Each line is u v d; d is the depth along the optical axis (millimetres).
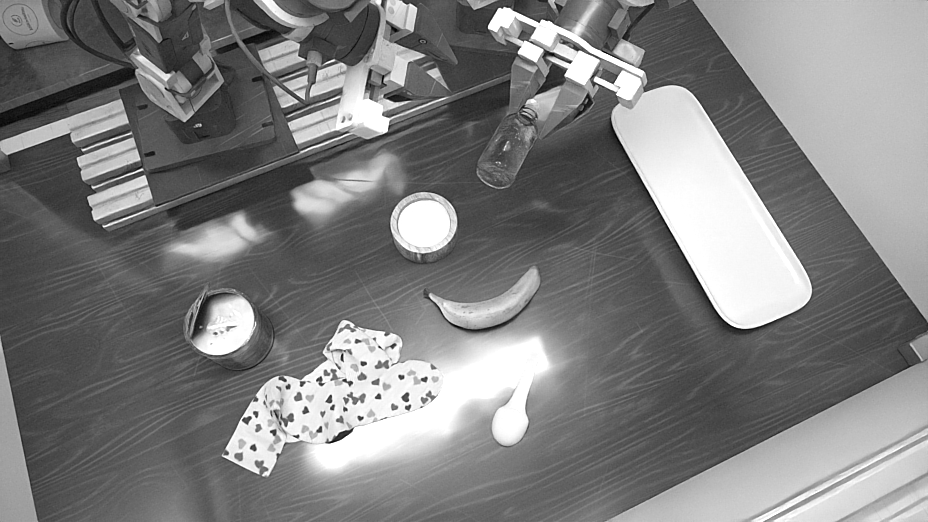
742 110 979
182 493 781
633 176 938
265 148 899
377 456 798
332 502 779
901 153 795
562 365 839
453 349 846
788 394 827
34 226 906
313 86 951
